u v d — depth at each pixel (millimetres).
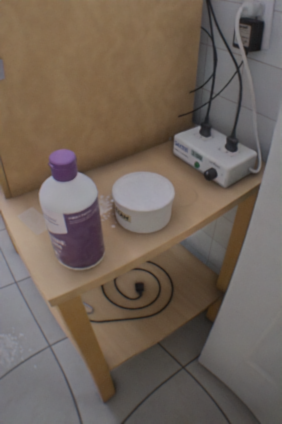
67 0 432
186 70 661
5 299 852
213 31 683
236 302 518
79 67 491
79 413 595
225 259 754
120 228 456
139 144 648
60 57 462
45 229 432
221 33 616
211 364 681
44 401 608
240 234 689
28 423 577
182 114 704
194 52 657
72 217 328
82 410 599
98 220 367
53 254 390
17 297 873
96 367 496
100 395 587
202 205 519
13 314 806
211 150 593
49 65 454
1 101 418
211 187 566
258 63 615
